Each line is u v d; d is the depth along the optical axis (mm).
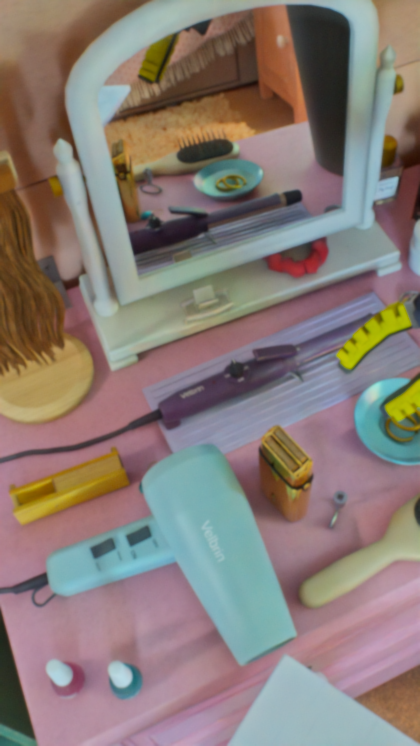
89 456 762
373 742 570
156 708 616
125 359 821
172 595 672
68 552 659
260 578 612
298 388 794
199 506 629
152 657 640
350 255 870
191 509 629
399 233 928
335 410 779
